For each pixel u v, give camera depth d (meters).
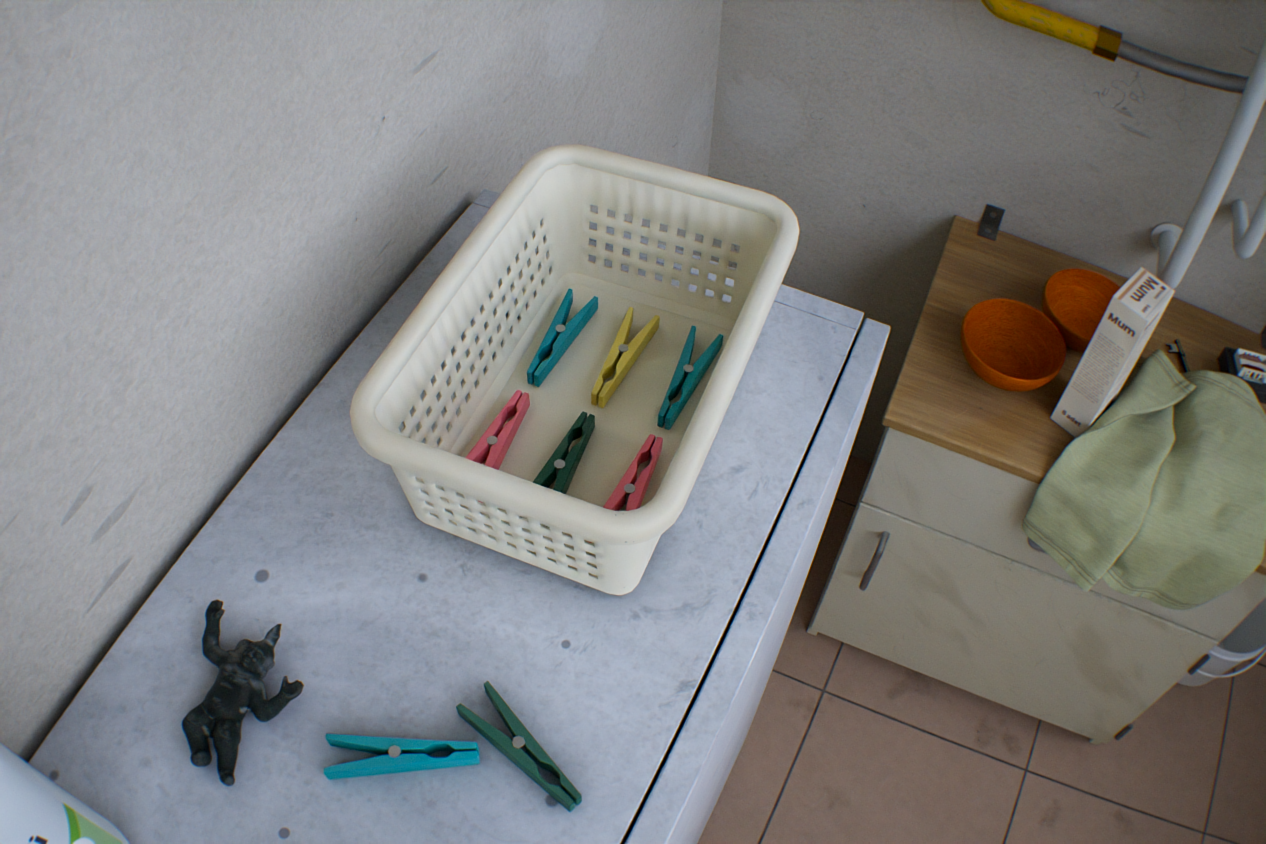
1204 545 0.907
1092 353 0.916
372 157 0.614
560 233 0.649
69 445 0.457
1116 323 0.872
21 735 0.481
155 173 0.447
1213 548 0.903
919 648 1.322
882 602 1.282
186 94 0.444
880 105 1.153
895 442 1.046
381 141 0.616
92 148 0.403
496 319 0.600
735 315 0.643
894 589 1.247
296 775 0.475
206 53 0.445
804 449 0.591
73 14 0.361
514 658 0.514
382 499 0.576
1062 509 0.967
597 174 0.612
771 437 0.597
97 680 0.505
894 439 1.043
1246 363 0.993
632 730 0.488
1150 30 0.901
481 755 0.482
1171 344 1.065
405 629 0.525
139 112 0.421
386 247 0.671
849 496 1.613
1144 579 0.961
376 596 0.537
